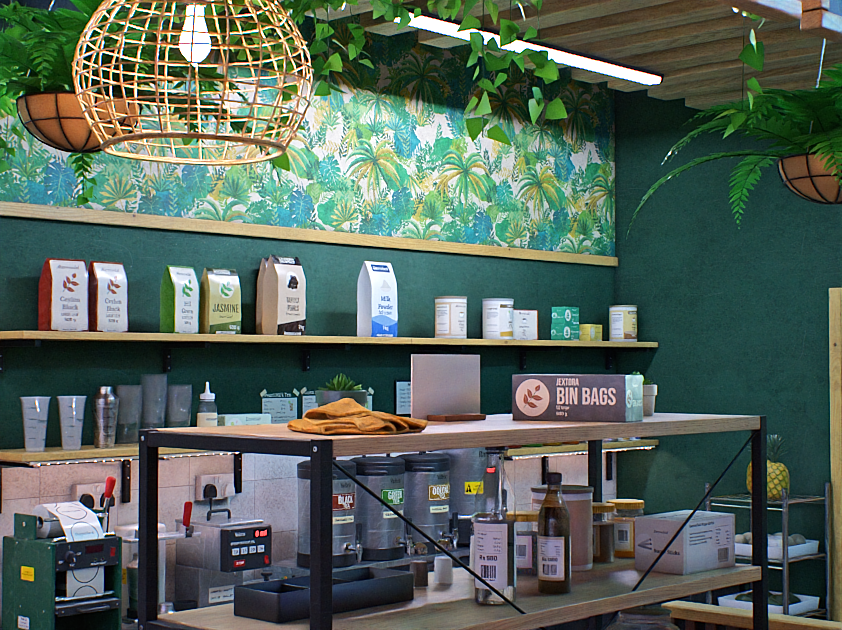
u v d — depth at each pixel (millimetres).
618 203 6935
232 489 5108
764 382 6364
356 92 5688
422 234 5948
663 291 6744
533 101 3256
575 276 6705
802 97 3278
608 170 6916
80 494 4677
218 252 5162
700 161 3502
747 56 2880
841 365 6106
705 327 6581
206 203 5127
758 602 3041
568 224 6675
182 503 5018
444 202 6052
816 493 6177
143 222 4904
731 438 6472
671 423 2802
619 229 6927
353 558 5151
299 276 5178
